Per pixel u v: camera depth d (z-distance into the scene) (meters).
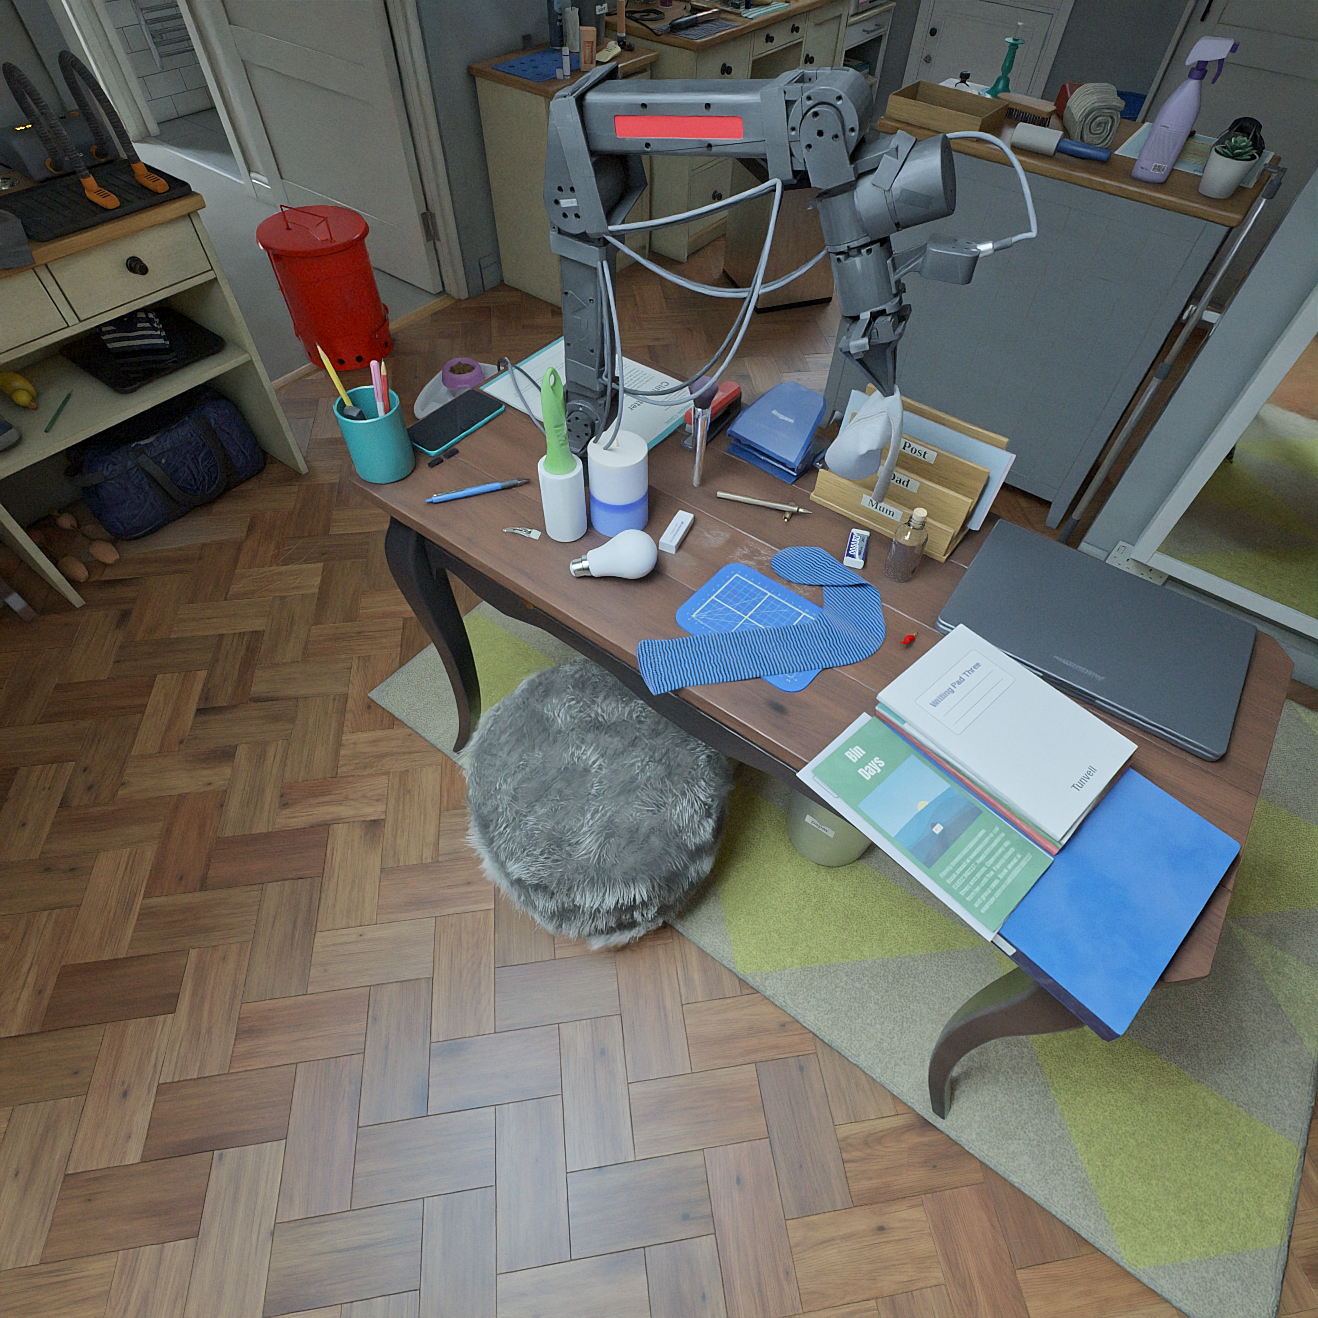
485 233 2.907
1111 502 1.947
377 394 0.987
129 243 1.648
